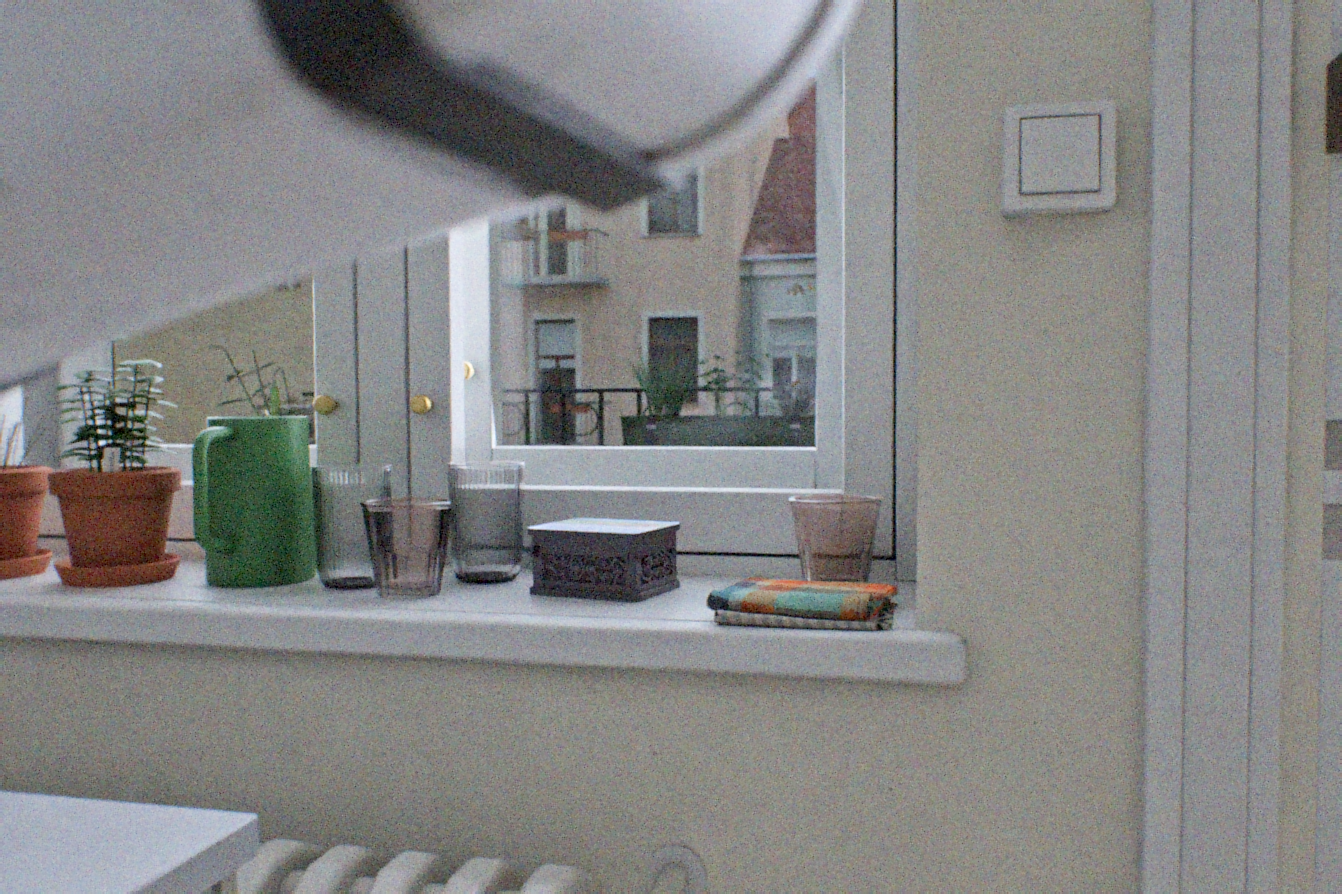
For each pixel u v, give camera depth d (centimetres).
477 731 103.3
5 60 14.0
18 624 109.8
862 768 95.7
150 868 67.4
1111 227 89.5
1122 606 90.5
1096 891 91.9
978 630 93.1
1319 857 88.1
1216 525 86.9
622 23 14.0
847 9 18.3
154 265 17.0
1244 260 85.7
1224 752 87.5
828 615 94.5
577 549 109.6
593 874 101.5
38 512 126.2
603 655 96.7
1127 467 90.0
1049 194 87.5
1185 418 86.5
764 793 97.7
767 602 96.7
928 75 92.0
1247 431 86.1
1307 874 88.3
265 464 116.5
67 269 16.6
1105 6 88.8
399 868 90.8
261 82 12.9
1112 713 91.0
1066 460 91.0
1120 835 91.3
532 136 15.4
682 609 103.3
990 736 93.2
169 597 110.7
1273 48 85.0
